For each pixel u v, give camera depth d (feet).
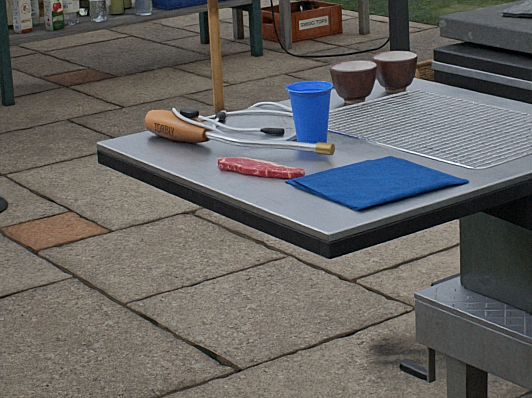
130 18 22.155
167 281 13.353
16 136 19.012
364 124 7.011
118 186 16.529
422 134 6.776
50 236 14.763
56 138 18.832
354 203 5.705
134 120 19.663
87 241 14.573
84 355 11.624
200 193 6.133
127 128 19.236
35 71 23.240
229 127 6.984
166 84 21.845
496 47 8.257
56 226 15.096
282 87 21.315
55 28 21.381
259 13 23.540
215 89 17.732
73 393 10.870
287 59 23.319
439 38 24.524
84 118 19.888
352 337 11.858
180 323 12.290
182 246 14.342
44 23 22.074
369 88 7.403
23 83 22.350
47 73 23.039
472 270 8.350
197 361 11.466
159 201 15.890
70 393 10.870
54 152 18.120
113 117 19.881
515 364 7.774
